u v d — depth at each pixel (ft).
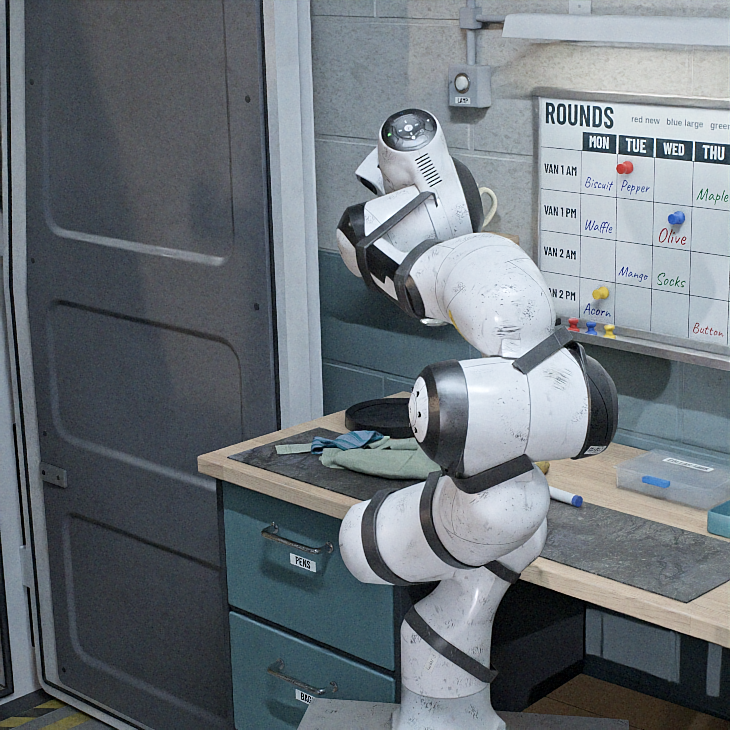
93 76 10.450
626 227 8.645
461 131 9.394
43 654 12.389
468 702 6.443
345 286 10.358
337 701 7.414
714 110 8.115
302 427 9.461
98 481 11.319
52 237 11.087
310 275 9.715
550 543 7.578
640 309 8.691
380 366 10.282
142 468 10.924
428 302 5.889
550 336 5.486
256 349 9.845
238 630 9.215
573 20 8.231
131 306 10.629
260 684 9.173
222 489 9.071
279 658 8.984
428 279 5.841
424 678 6.425
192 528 10.674
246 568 9.042
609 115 8.573
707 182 8.230
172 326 10.381
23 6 10.829
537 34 8.379
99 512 11.391
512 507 5.477
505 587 6.407
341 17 9.899
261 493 8.810
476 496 5.503
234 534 9.055
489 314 5.436
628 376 8.902
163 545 10.944
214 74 9.636
